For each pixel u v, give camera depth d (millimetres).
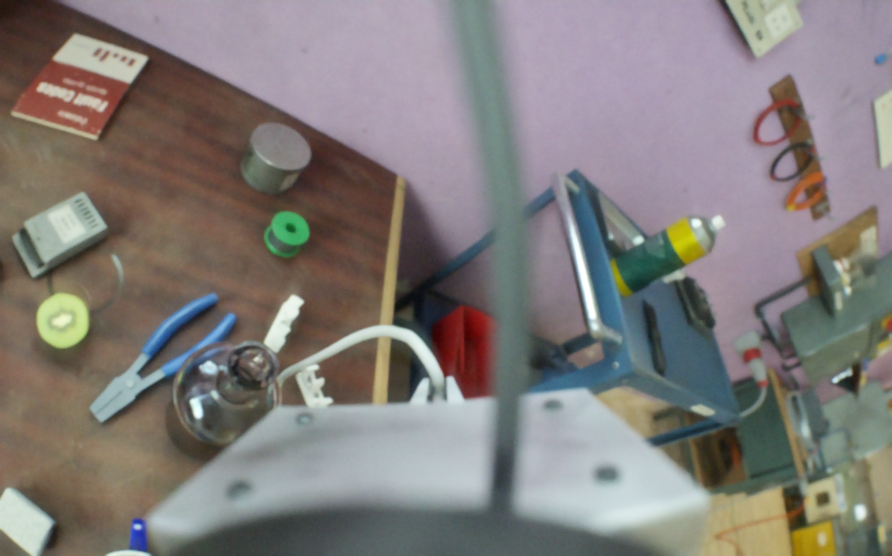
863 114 583
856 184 752
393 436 110
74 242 337
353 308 586
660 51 575
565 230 585
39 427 257
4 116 316
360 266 632
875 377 2326
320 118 705
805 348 1175
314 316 536
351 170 723
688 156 754
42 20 384
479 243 875
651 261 538
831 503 3589
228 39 559
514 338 56
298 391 470
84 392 305
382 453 99
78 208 352
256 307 484
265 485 81
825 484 3790
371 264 649
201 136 535
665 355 620
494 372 60
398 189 786
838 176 742
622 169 797
